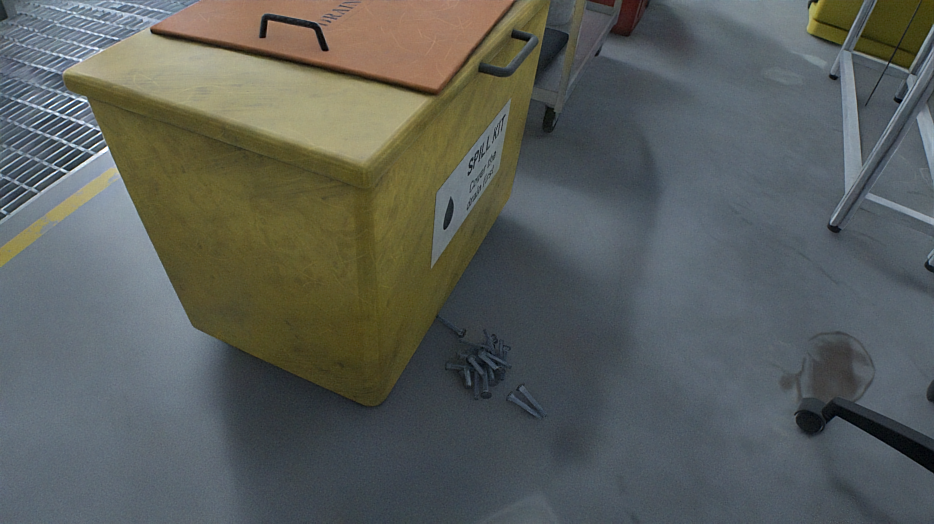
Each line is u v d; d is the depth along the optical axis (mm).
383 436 994
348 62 705
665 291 1306
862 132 1978
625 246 1407
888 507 950
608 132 1794
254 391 1036
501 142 1117
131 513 854
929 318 1310
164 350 1082
